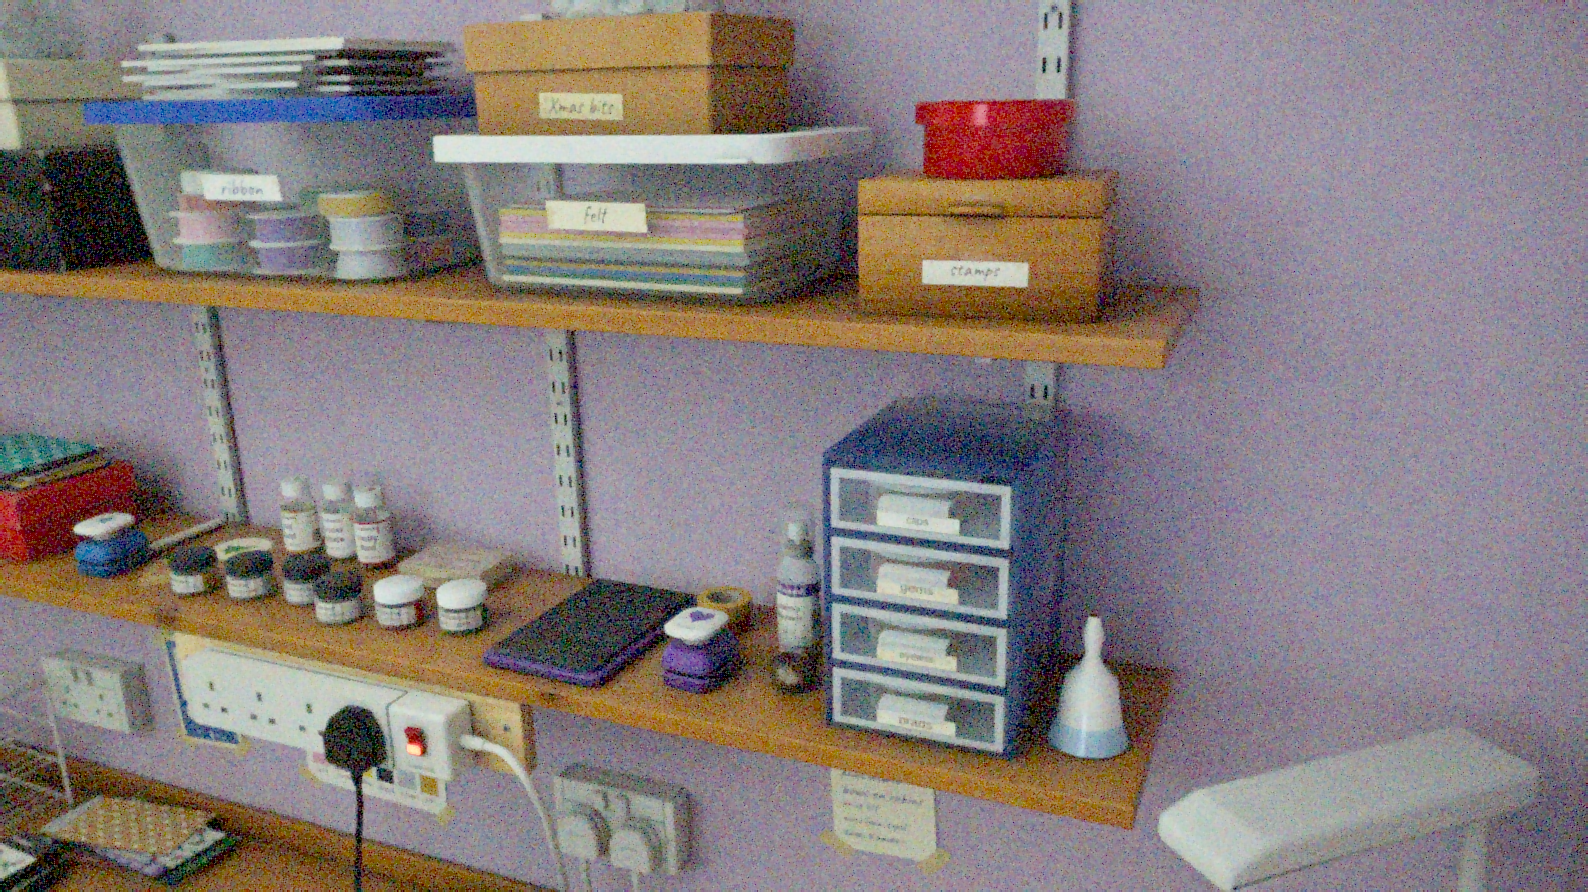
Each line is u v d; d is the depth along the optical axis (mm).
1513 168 829
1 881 1407
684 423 1145
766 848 1241
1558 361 849
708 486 1153
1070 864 1107
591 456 1197
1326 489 933
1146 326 767
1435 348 878
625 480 1189
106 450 1384
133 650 1562
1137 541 1003
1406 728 957
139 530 1279
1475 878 877
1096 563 1021
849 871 1207
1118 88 915
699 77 840
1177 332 781
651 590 1143
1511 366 862
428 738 1007
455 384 1240
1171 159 914
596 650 1021
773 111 924
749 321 827
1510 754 844
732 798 1241
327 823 1502
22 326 1480
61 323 1451
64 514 1310
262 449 1374
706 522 1164
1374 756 840
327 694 1041
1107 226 807
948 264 800
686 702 963
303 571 1152
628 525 1202
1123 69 910
